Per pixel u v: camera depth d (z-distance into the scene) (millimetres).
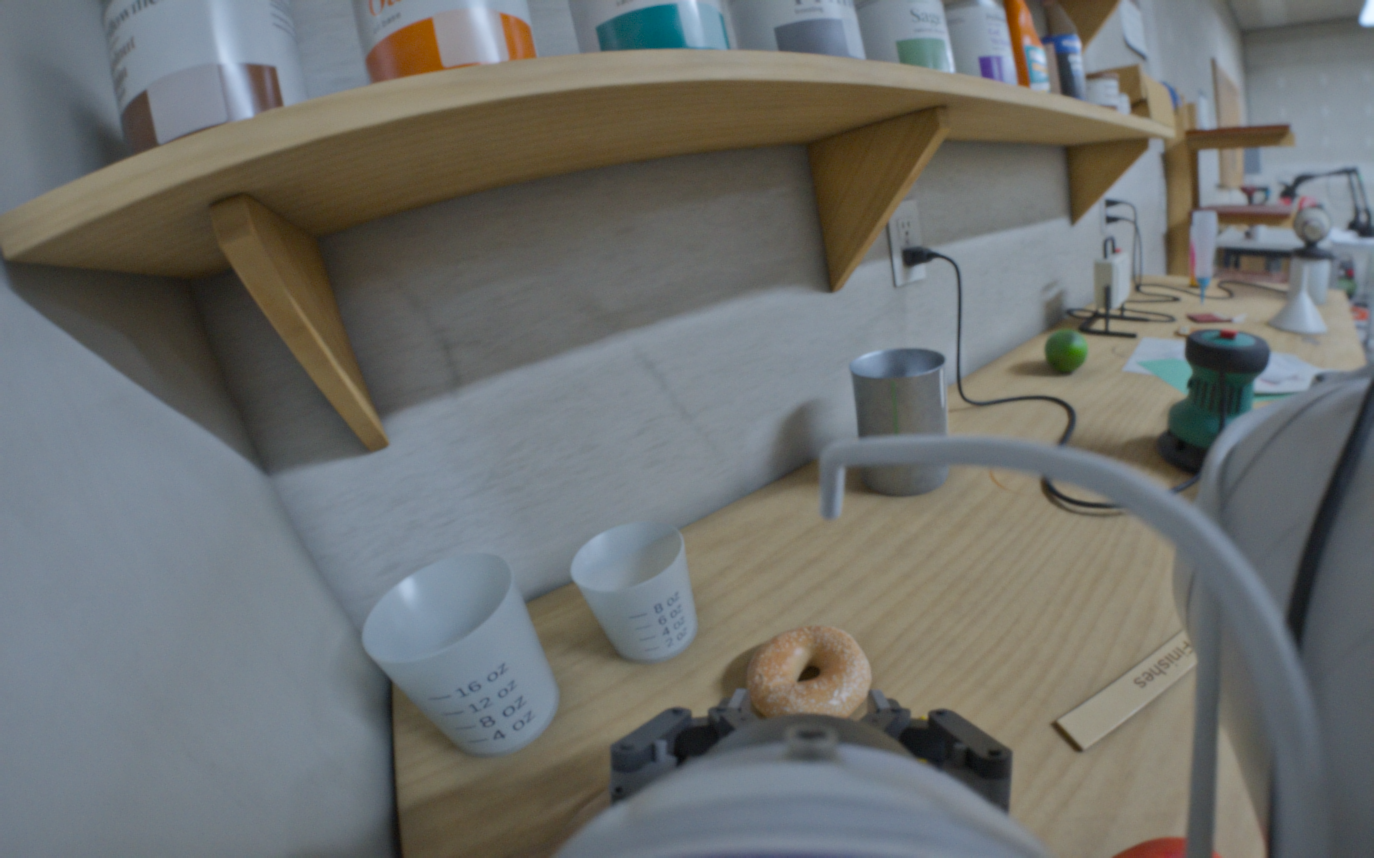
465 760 303
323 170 190
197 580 192
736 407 559
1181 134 1230
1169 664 238
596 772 286
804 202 547
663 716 191
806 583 424
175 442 213
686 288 497
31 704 74
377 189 258
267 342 316
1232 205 1383
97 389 153
